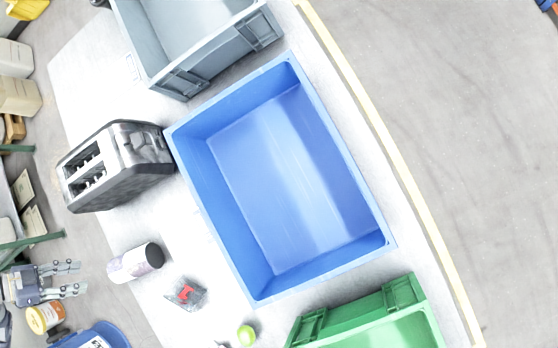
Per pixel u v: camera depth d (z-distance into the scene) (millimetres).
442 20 1384
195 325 807
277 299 570
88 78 844
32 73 2018
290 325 747
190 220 785
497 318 1405
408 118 1460
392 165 1492
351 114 686
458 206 1431
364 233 681
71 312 2049
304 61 701
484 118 1375
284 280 644
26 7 1832
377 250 525
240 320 776
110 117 829
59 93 878
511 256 1378
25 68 1921
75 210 673
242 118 725
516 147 1346
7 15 1800
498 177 1377
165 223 805
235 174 738
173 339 828
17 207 2068
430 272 667
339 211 691
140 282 839
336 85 689
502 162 1368
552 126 1291
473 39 1356
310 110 691
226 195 705
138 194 820
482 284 1419
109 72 821
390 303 592
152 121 797
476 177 1403
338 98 690
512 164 1356
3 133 1912
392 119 1478
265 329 762
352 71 1503
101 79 829
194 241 786
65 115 874
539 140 1313
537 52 1279
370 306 624
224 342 791
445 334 665
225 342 790
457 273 1446
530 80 1302
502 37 1319
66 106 871
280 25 707
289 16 701
